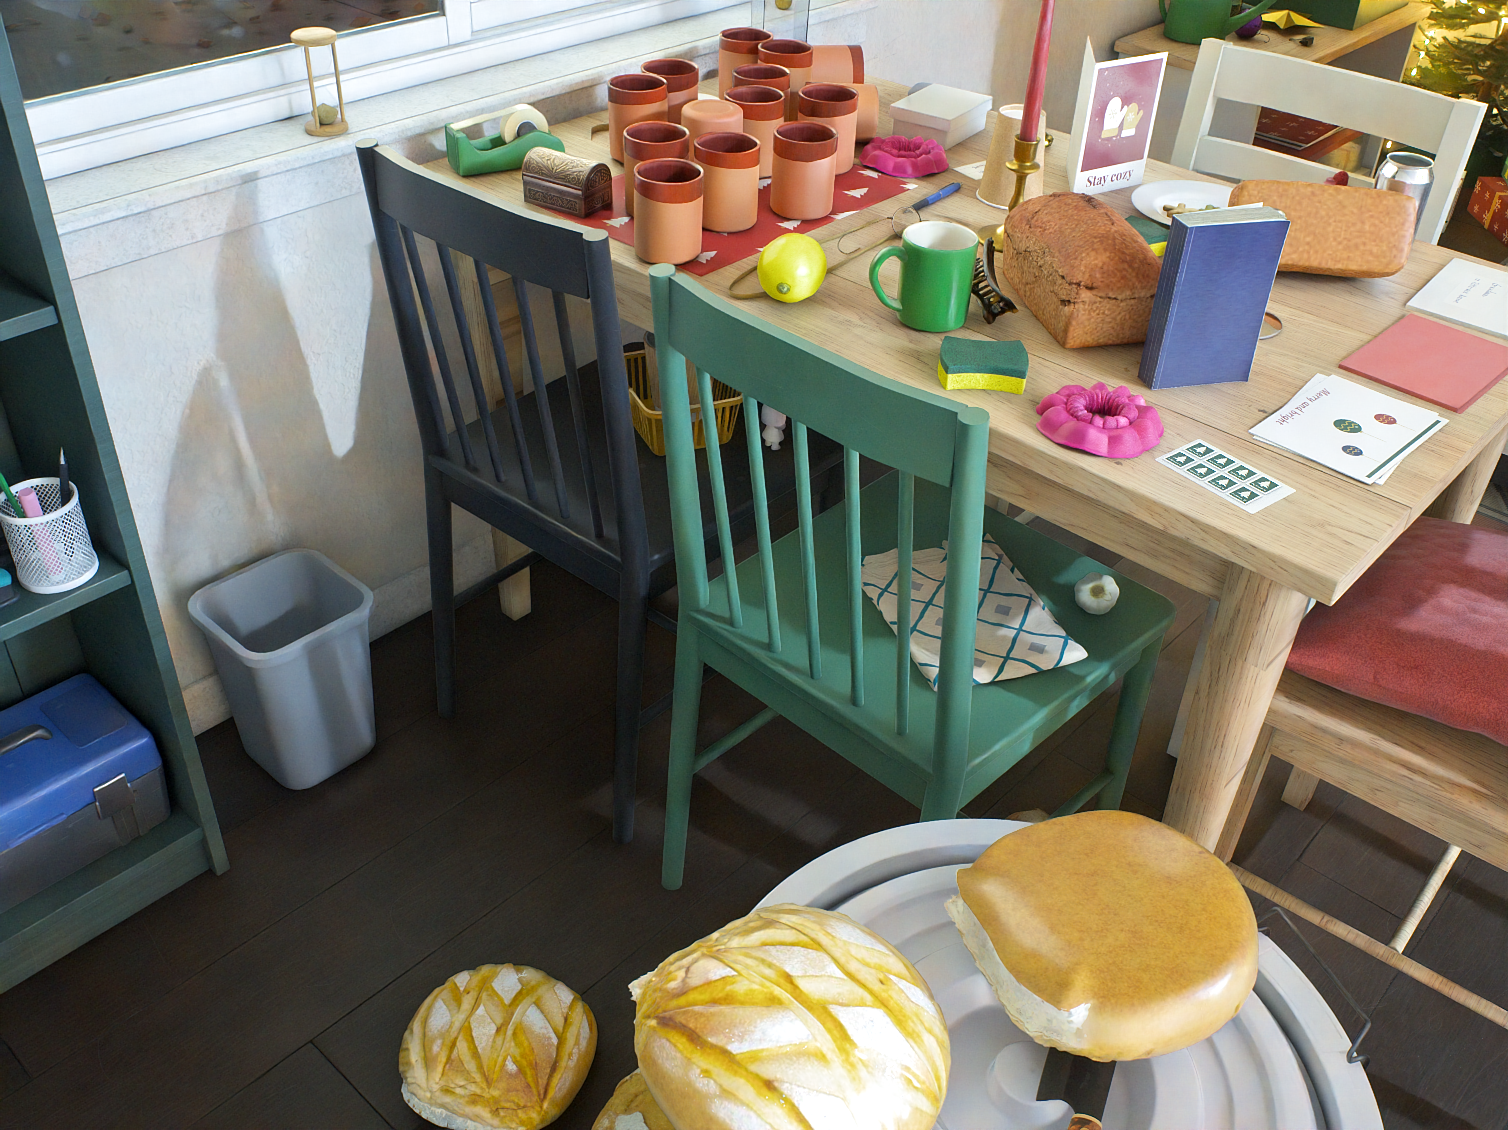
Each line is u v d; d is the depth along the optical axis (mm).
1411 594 1469
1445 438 1374
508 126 1854
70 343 1373
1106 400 1374
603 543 1687
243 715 1927
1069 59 3096
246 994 1684
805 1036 896
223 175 1691
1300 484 1295
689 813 1952
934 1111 923
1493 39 3873
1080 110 1853
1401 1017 1713
